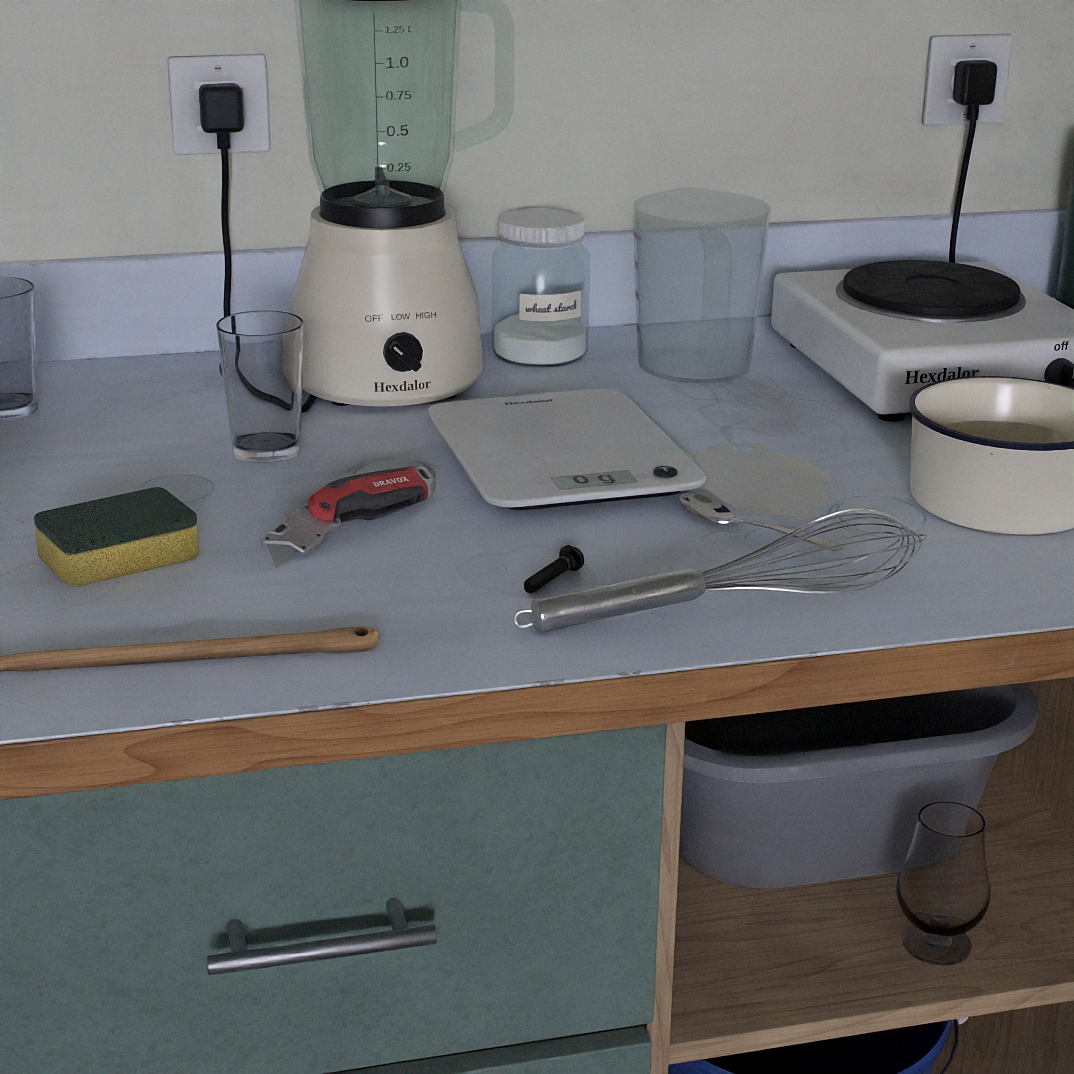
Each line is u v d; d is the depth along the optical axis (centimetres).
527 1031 123.7
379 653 112.5
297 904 115.3
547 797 116.7
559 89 167.1
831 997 136.3
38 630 114.9
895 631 116.1
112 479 138.2
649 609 118.6
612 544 128.1
